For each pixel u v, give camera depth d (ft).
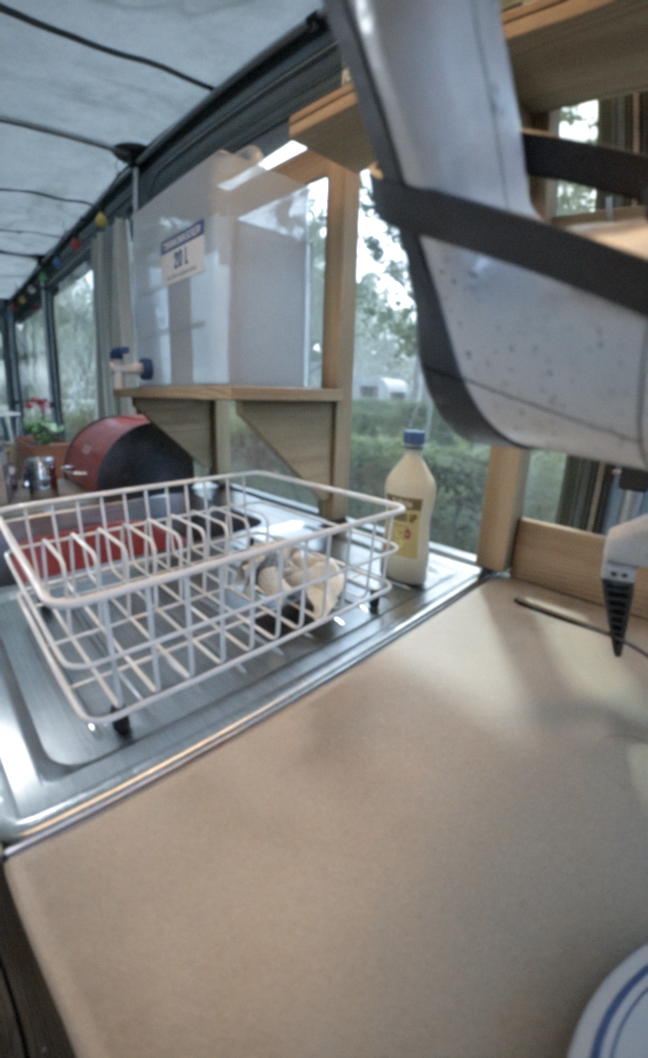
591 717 1.091
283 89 2.702
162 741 0.978
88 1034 0.414
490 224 0.419
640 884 0.640
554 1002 0.474
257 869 0.702
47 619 1.513
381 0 0.295
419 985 0.519
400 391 81.253
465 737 1.035
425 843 0.761
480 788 0.884
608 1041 0.387
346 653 1.363
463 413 0.622
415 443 1.768
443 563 2.140
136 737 1.008
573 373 0.456
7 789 0.789
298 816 0.815
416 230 0.492
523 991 0.497
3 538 2.577
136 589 0.917
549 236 0.384
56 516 2.800
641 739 1.000
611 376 0.425
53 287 7.505
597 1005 0.429
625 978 0.457
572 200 34.419
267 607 1.675
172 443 3.497
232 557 1.091
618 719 1.077
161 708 1.116
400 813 0.827
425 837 0.773
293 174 2.527
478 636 1.500
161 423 3.168
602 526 1.903
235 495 3.386
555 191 1.529
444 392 0.617
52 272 7.423
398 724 1.079
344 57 0.369
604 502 1.874
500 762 0.954
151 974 0.513
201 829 0.773
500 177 0.458
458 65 0.352
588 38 0.958
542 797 0.854
